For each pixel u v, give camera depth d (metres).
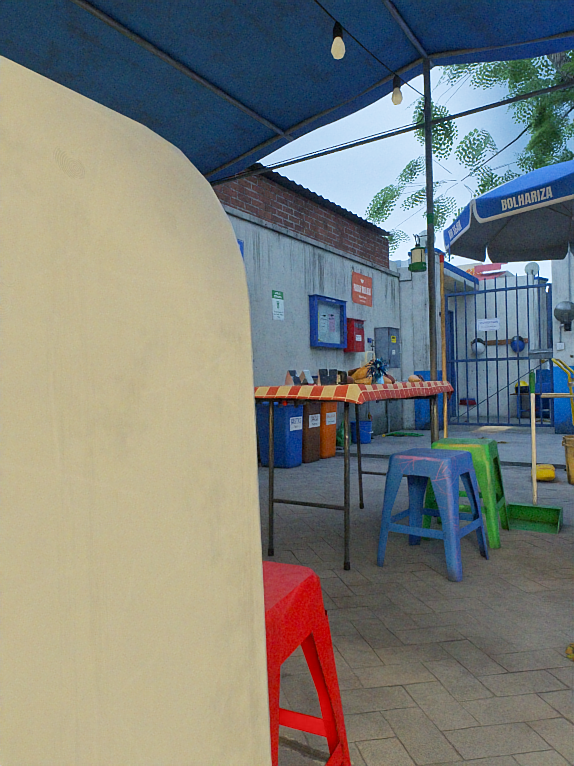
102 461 0.202
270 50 2.969
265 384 5.443
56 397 0.187
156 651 0.223
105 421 0.204
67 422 0.190
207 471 0.250
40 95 0.184
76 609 0.192
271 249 5.568
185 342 0.239
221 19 2.705
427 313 8.161
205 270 0.251
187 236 0.242
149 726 0.219
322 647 0.893
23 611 0.176
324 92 3.412
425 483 2.515
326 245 6.460
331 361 6.577
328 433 5.528
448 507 2.137
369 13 2.852
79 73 2.896
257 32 2.819
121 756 0.207
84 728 0.194
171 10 2.602
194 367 0.244
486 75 12.788
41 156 0.184
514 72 11.872
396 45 3.132
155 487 0.224
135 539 0.215
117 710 0.206
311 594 0.880
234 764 0.262
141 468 0.218
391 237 14.731
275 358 5.596
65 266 0.191
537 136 10.675
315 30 2.881
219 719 0.254
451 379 10.724
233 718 0.262
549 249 4.765
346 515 2.265
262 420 5.048
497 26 2.853
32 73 0.183
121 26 2.630
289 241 5.850
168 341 0.231
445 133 12.382
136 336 0.217
